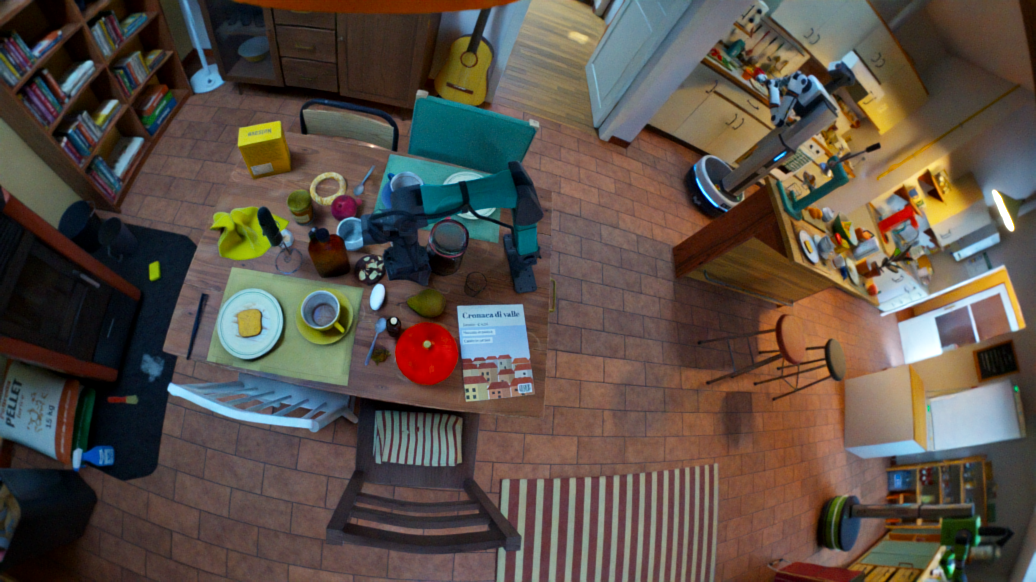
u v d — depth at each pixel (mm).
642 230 2416
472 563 1374
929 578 1237
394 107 2119
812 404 2496
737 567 1742
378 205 1030
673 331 2196
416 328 849
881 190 2425
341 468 1359
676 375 2086
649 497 1744
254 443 1262
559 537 1530
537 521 1530
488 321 1016
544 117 2517
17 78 454
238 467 1198
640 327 2118
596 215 2317
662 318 2201
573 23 3323
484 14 1627
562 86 2750
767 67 2471
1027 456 1205
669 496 1781
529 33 2947
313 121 1075
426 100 1035
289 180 967
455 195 650
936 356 2585
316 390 1055
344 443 1402
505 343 1010
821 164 1376
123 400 1041
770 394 2332
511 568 1409
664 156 2855
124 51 1072
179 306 737
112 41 850
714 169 2623
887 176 2348
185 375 1235
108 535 798
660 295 2262
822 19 1647
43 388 733
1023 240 1681
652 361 2062
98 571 698
